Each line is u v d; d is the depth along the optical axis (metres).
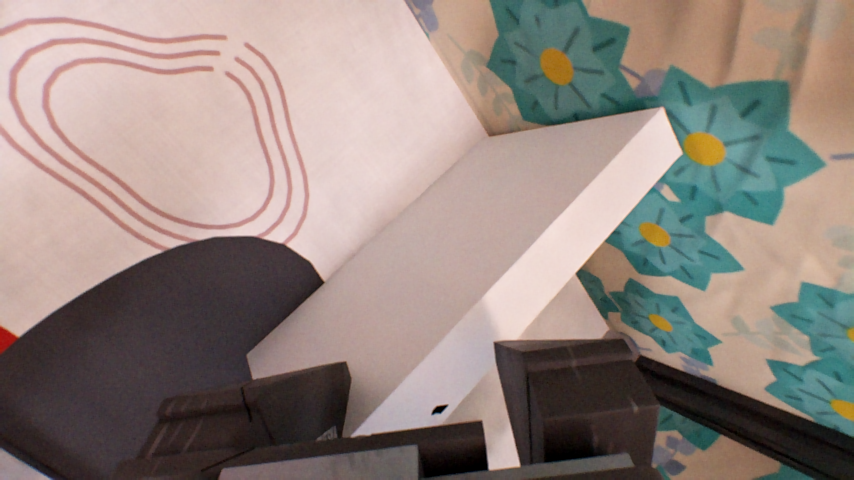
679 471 0.387
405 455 0.089
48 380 0.268
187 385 0.302
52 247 0.262
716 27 0.192
